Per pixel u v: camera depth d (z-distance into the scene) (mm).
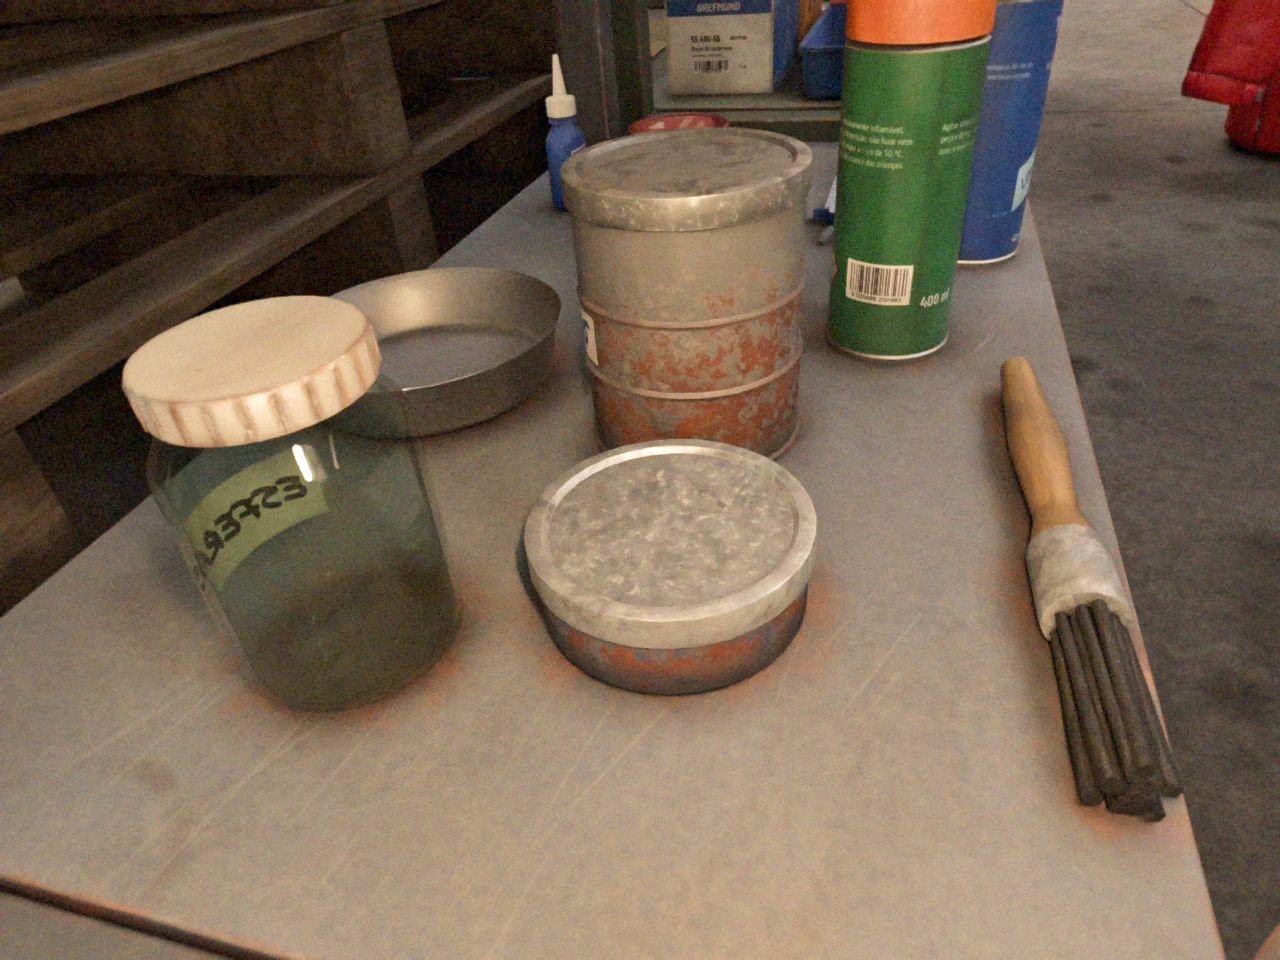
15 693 296
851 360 449
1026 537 325
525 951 212
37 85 529
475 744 264
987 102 482
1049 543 287
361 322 244
